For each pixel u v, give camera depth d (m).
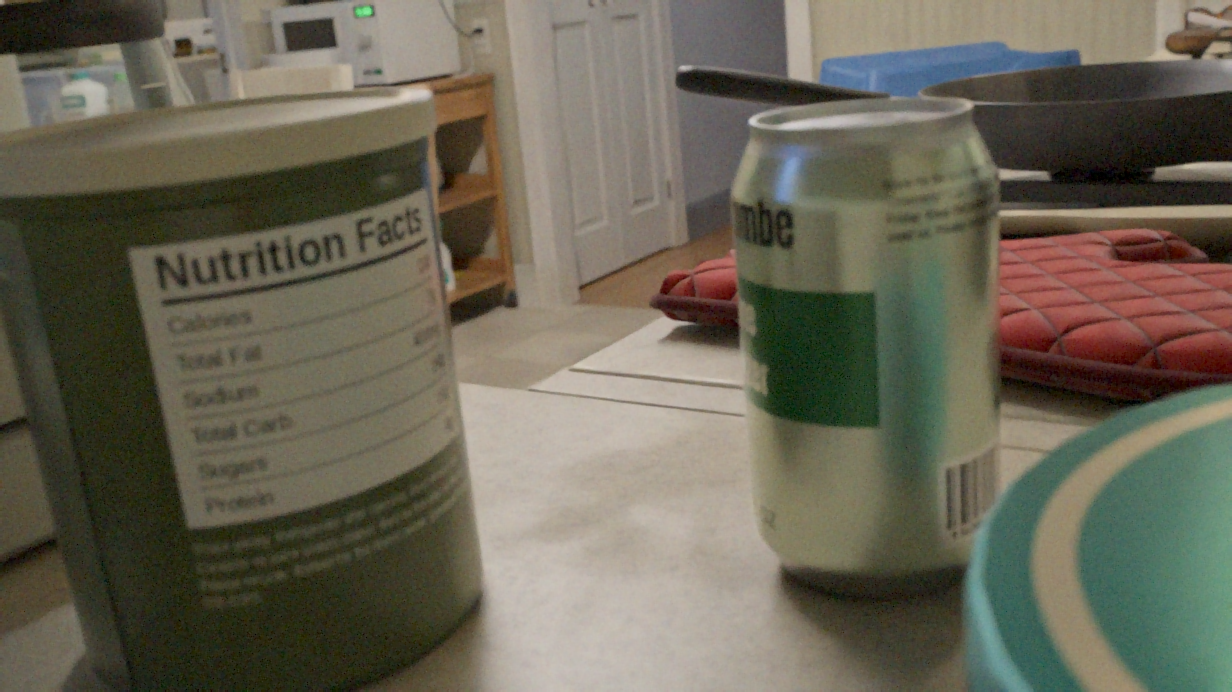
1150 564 0.168
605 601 0.329
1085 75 1.001
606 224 4.637
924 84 2.418
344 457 0.281
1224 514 0.180
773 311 0.299
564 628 0.317
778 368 0.302
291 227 0.264
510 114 4.158
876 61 2.797
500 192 4.207
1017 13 3.185
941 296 0.286
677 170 5.012
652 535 0.365
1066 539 0.177
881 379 0.290
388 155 0.281
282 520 0.278
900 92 2.417
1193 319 0.426
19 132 0.313
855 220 0.280
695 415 0.461
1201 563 0.167
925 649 0.291
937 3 3.287
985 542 0.179
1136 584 0.163
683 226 5.088
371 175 0.278
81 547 0.288
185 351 0.263
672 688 0.286
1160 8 2.307
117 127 0.318
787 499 0.312
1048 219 0.651
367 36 3.816
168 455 0.270
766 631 0.306
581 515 0.384
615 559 0.352
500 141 4.214
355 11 3.837
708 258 4.812
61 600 0.361
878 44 3.406
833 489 0.302
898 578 0.307
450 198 4.110
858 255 0.282
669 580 0.337
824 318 0.289
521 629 0.319
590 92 4.499
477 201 4.347
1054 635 0.153
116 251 0.256
